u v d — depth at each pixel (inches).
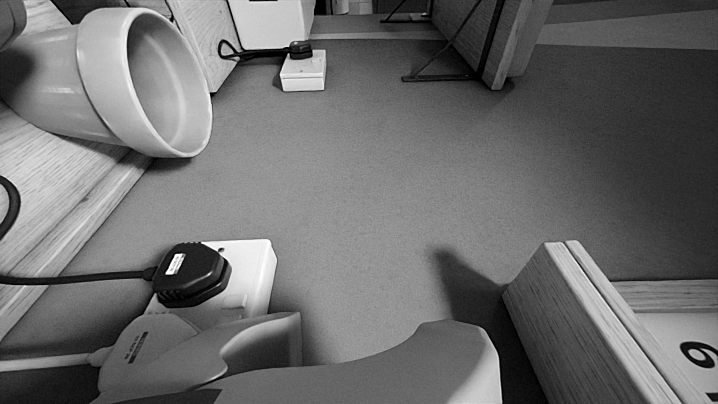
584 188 14.12
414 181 14.71
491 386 2.61
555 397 7.58
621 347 5.87
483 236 12.11
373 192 14.17
